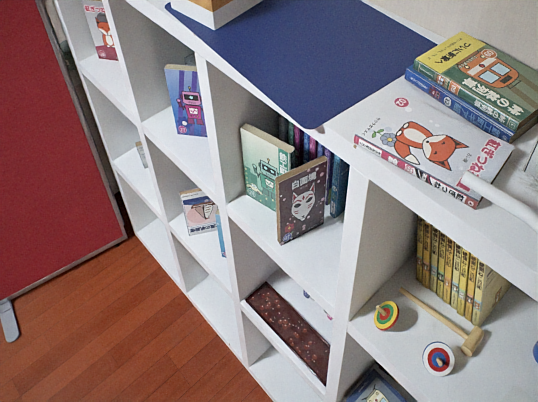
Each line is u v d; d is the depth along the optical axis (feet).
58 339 5.789
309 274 3.155
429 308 2.927
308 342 4.185
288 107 2.249
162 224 6.729
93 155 5.586
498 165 1.911
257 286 4.567
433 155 1.958
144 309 6.015
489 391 2.640
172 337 5.763
